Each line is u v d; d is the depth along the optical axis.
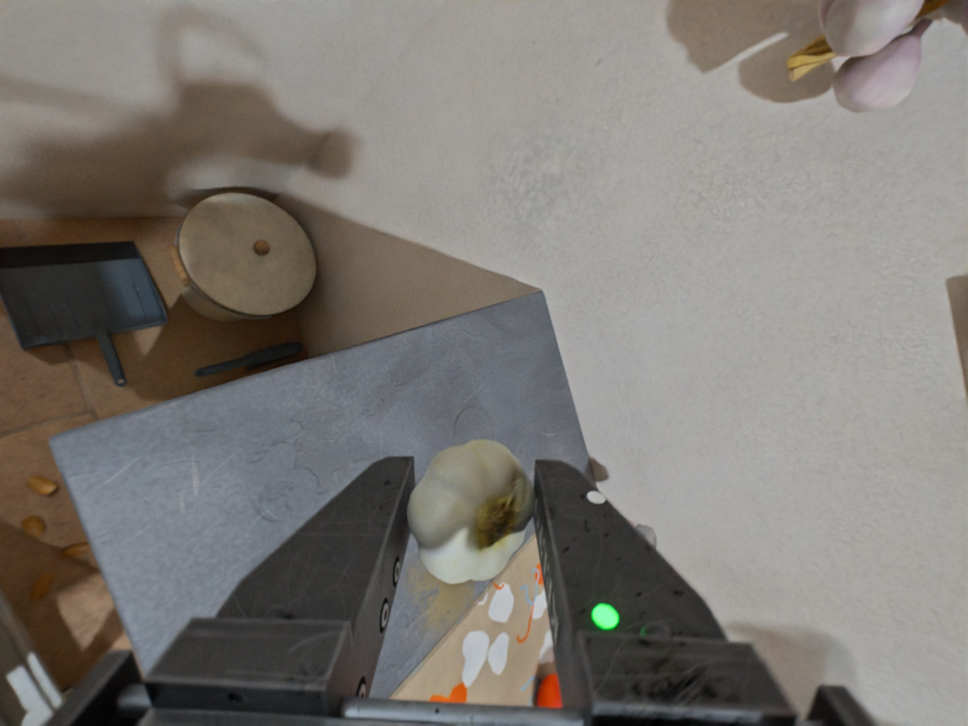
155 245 0.986
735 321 0.455
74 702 0.072
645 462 0.576
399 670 0.348
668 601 0.092
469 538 0.127
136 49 0.519
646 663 0.073
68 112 0.588
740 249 0.434
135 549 0.238
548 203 0.568
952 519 0.381
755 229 0.421
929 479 0.384
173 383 0.972
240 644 0.076
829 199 0.378
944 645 0.410
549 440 0.560
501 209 0.623
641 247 0.501
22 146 0.628
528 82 0.541
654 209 0.480
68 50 0.493
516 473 0.137
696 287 0.472
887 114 0.341
